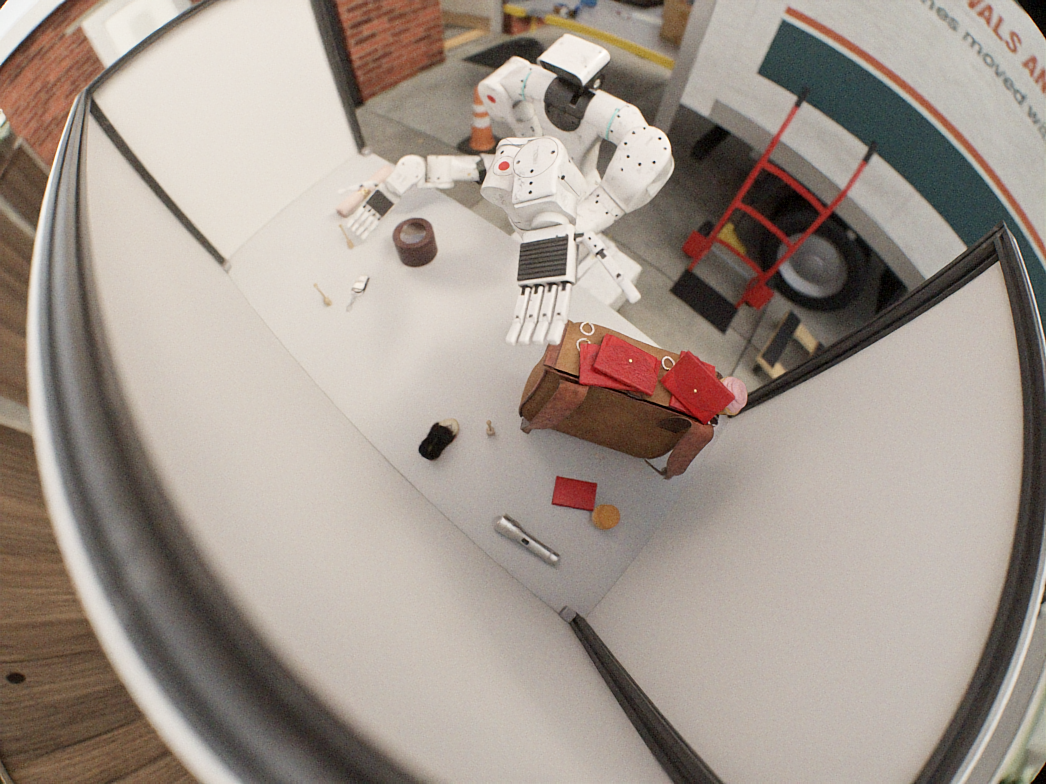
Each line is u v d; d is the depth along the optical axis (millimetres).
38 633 241
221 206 927
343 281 1056
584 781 157
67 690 221
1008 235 144
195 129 661
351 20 1683
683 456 622
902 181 848
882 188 954
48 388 69
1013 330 148
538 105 737
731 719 251
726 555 514
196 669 52
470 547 752
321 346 993
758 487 571
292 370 772
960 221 700
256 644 73
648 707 338
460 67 2579
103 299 160
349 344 996
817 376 608
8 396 469
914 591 170
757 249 2024
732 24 879
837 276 1551
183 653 53
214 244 1000
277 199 1101
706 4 867
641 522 878
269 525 189
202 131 685
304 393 675
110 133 427
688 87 1292
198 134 681
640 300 1868
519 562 848
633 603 668
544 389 679
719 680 315
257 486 215
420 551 424
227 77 617
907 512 230
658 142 621
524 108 846
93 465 64
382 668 155
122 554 58
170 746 355
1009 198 403
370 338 1002
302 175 1115
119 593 56
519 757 151
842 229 1307
